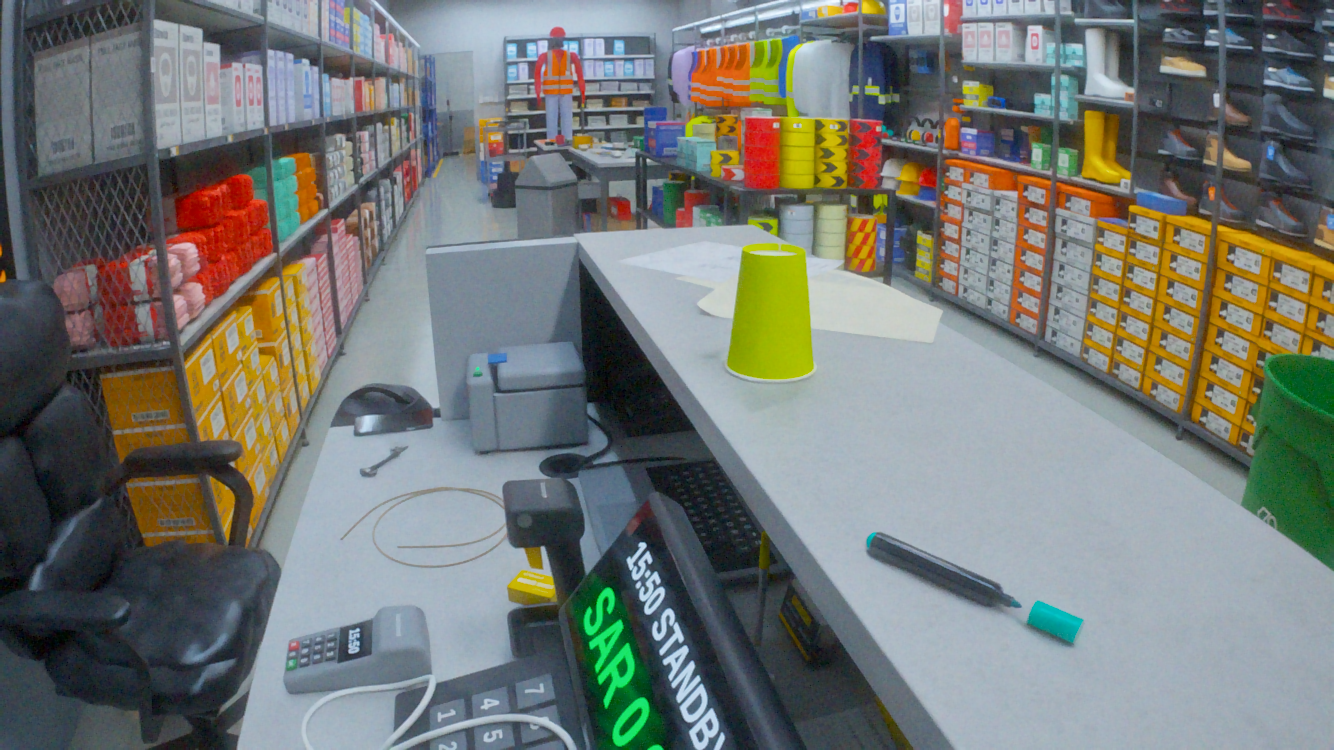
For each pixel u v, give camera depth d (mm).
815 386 710
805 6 7163
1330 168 2268
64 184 1708
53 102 1414
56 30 1460
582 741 609
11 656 1205
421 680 744
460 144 18544
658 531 650
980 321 4671
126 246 2191
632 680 558
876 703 719
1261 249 2416
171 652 1099
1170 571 404
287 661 744
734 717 449
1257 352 2485
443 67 17776
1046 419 630
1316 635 315
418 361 4048
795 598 840
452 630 858
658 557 626
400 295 5369
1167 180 3160
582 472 1198
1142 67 3344
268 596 1345
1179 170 3213
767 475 552
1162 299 3058
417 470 1234
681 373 745
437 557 1000
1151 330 3173
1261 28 2413
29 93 1437
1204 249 2756
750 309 712
